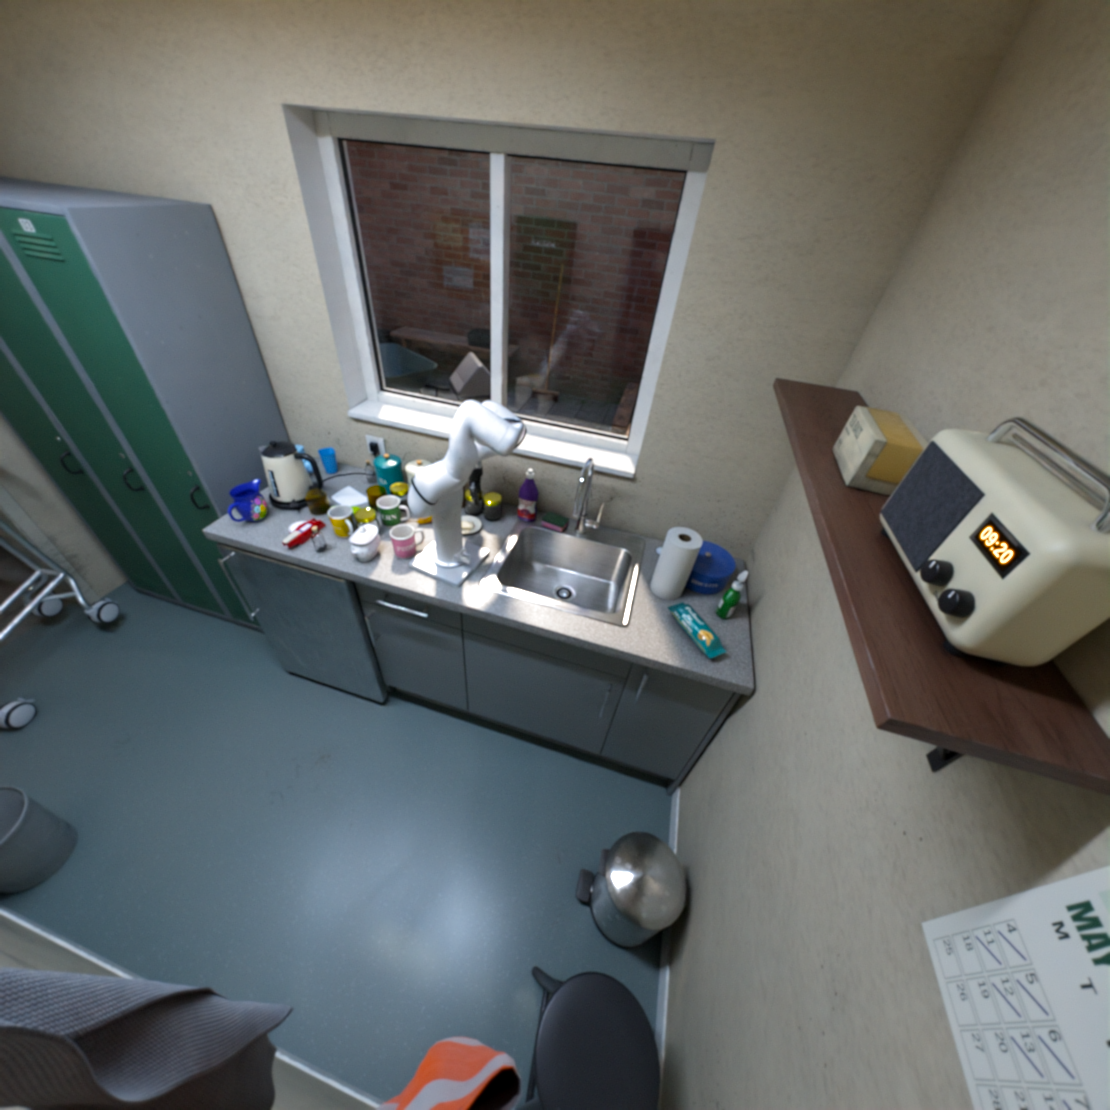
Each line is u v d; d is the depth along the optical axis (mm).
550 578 1772
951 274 831
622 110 1035
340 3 1062
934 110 903
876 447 665
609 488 1677
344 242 1522
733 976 972
